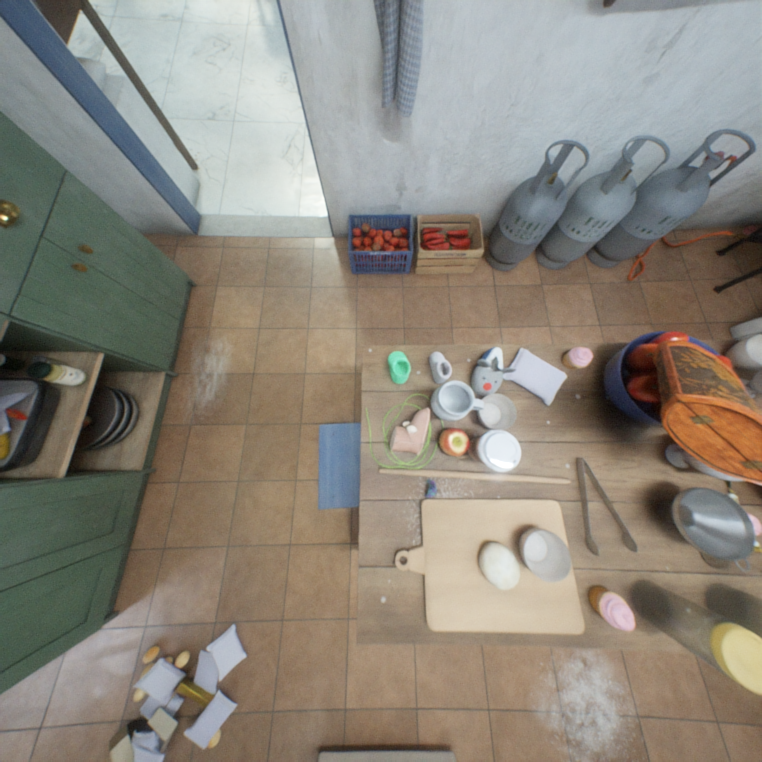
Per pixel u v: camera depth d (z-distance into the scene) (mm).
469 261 1555
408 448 579
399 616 538
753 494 601
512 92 1065
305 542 1248
